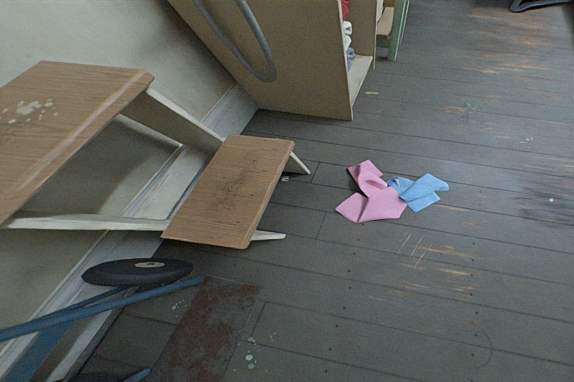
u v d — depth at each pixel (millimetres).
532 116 830
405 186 665
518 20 1166
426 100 871
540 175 705
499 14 1196
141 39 441
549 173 709
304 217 636
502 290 545
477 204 656
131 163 485
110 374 460
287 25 463
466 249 593
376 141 771
